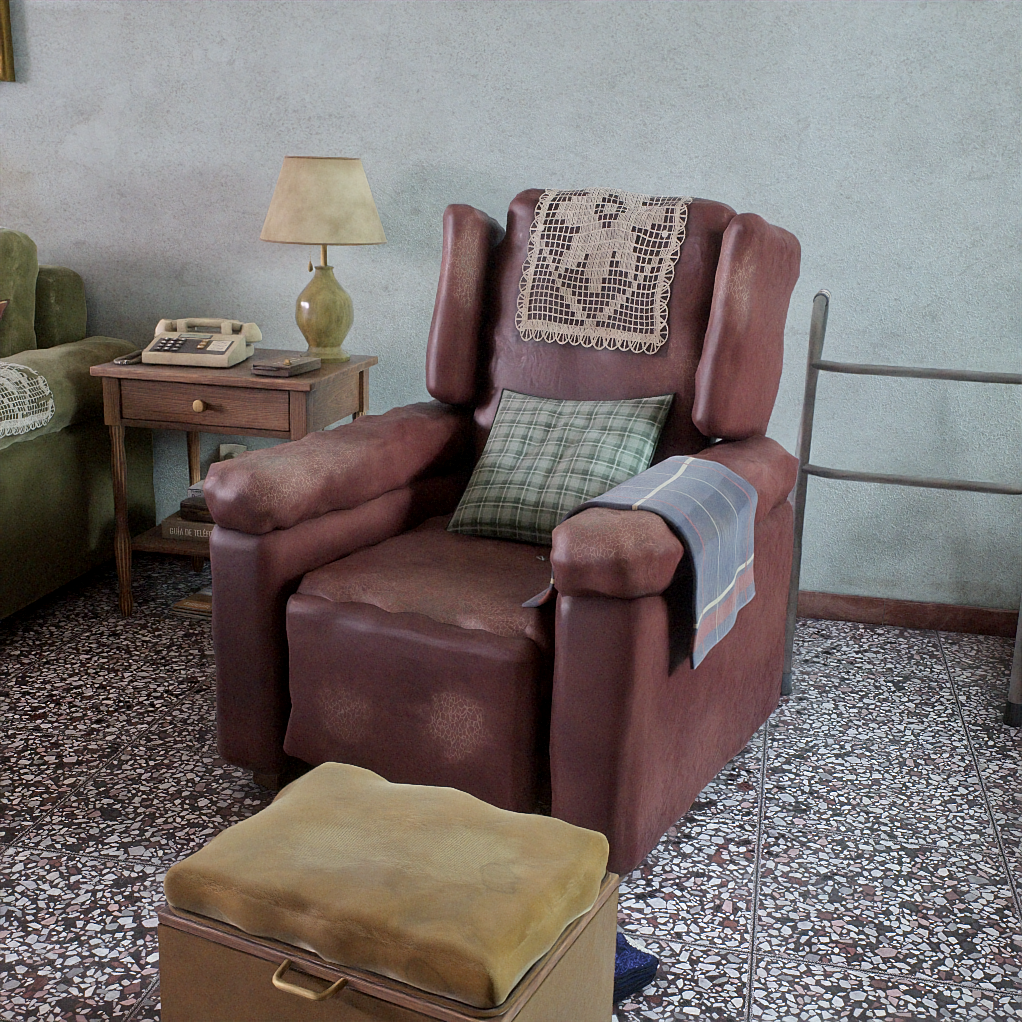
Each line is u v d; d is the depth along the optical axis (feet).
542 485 7.803
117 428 10.143
